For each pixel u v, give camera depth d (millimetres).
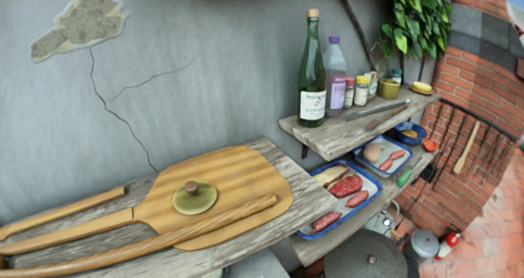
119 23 307
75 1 238
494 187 768
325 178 719
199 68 432
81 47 289
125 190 437
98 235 323
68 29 258
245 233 330
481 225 1218
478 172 905
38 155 319
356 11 547
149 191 435
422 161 787
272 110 582
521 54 355
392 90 676
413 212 1554
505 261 683
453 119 1046
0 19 135
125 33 323
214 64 443
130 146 435
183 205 364
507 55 481
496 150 721
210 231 321
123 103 385
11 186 290
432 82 1128
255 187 418
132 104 396
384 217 1104
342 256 848
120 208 389
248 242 314
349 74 666
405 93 761
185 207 361
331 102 559
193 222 344
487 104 754
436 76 1079
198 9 367
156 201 389
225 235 320
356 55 639
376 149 837
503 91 601
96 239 314
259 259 745
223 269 699
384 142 941
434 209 1327
